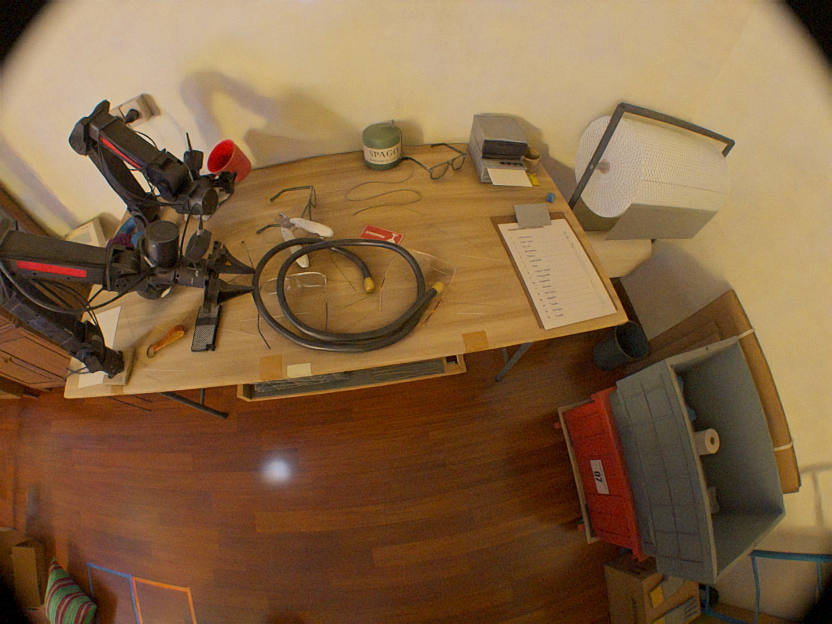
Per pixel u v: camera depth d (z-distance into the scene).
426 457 1.175
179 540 0.926
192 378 0.530
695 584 0.639
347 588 0.919
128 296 0.613
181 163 0.491
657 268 1.210
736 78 0.519
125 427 1.126
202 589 0.838
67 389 0.485
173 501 1.004
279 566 0.938
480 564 0.977
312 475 1.123
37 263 0.238
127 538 0.876
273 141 0.775
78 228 0.698
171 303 0.606
